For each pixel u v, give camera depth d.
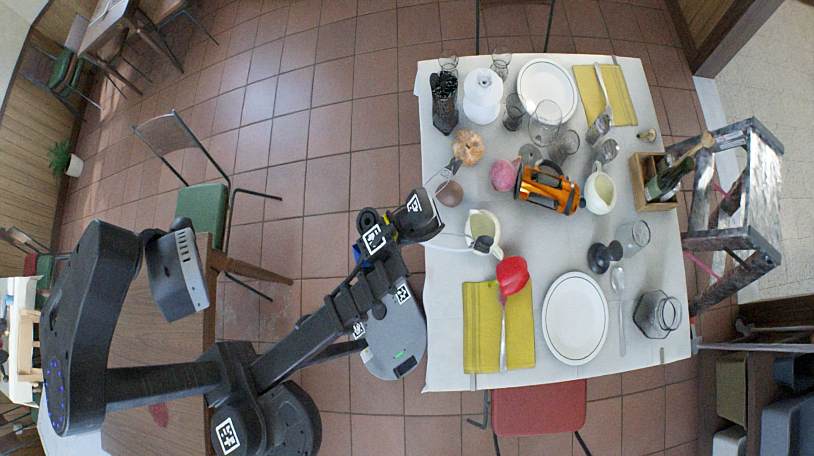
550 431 0.947
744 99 1.371
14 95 1.614
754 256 0.685
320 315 0.480
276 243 1.735
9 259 1.665
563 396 0.957
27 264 1.731
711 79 1.439
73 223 2.256
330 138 1.785
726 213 1.068
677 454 1.179
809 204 1.155
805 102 1.241
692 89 1.460
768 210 0.640
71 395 0.189
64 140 2.310
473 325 0.768
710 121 1.405
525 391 0.983
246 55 2.048
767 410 0.708
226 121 1.967
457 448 1.406
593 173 0.714
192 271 0.300
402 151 1.694
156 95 2.220
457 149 0.822
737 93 1.388
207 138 1.980
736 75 1.405
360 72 1.829
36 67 1.760
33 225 1.955
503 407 0.987
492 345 0.752
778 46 1.349
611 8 1.638
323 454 1.500
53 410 0.185
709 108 1.417
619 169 0.764
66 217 2.314
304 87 1.885
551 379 0.715
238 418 0.410
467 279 0.790
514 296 0.762
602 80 0.801
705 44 1.284
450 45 1.761
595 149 0.785
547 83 0.832
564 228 0.768
